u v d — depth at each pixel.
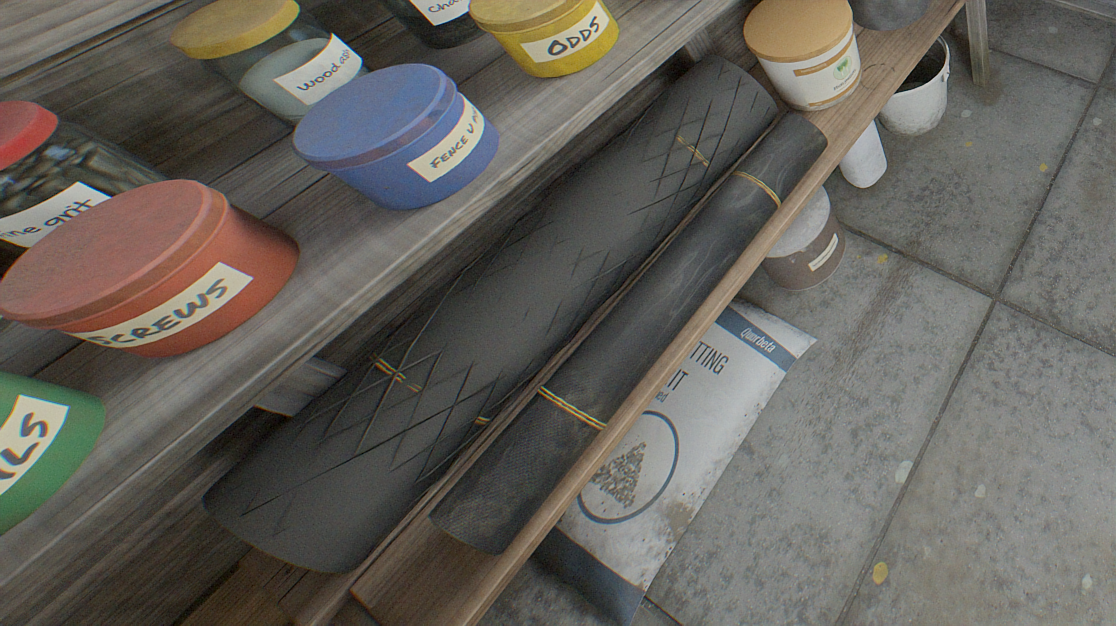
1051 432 1.028
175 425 0.383
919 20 1.228
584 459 0.703
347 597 0.628
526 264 0.715
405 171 0.464
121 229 0.393
